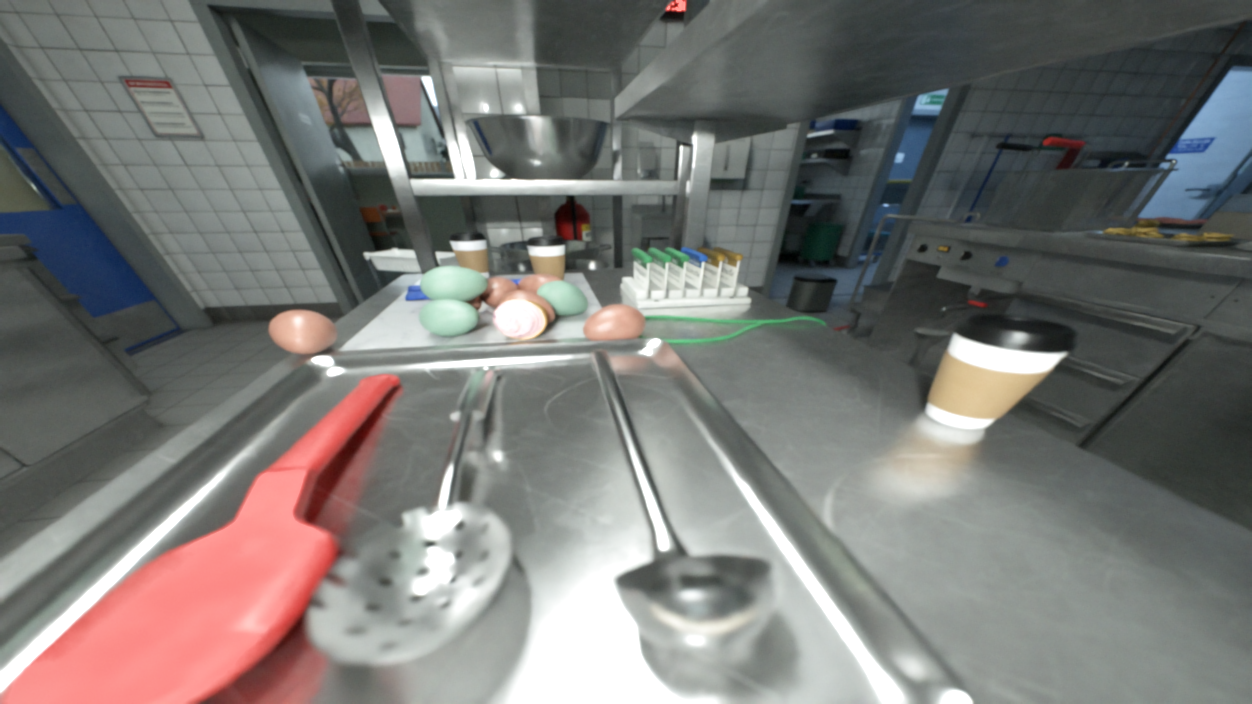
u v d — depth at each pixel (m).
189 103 2.271
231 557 0.201
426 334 0.537
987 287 1.575
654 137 2.744
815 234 4.930
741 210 3.150
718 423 0.324
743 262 3.429
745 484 0.266
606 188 0.880
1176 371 1.077
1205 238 1.065
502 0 0.871
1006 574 0.210
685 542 0.225
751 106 0.642
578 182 0.863
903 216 2.105
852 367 0.445
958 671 0.168
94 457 1.487
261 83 2.351
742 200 3.104
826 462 0.293
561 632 0.180
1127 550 0.223
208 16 2.076
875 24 0.311
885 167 4.371
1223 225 1.204
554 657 0.170
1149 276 1.086
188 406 1.909
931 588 0.202
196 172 2.465
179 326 2.887
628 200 2.969
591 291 0.753
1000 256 1.410
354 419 0.308
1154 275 1.077
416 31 1.051
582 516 0.242
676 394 0.383
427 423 0.336
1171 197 4.501
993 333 0.281
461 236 0.772
